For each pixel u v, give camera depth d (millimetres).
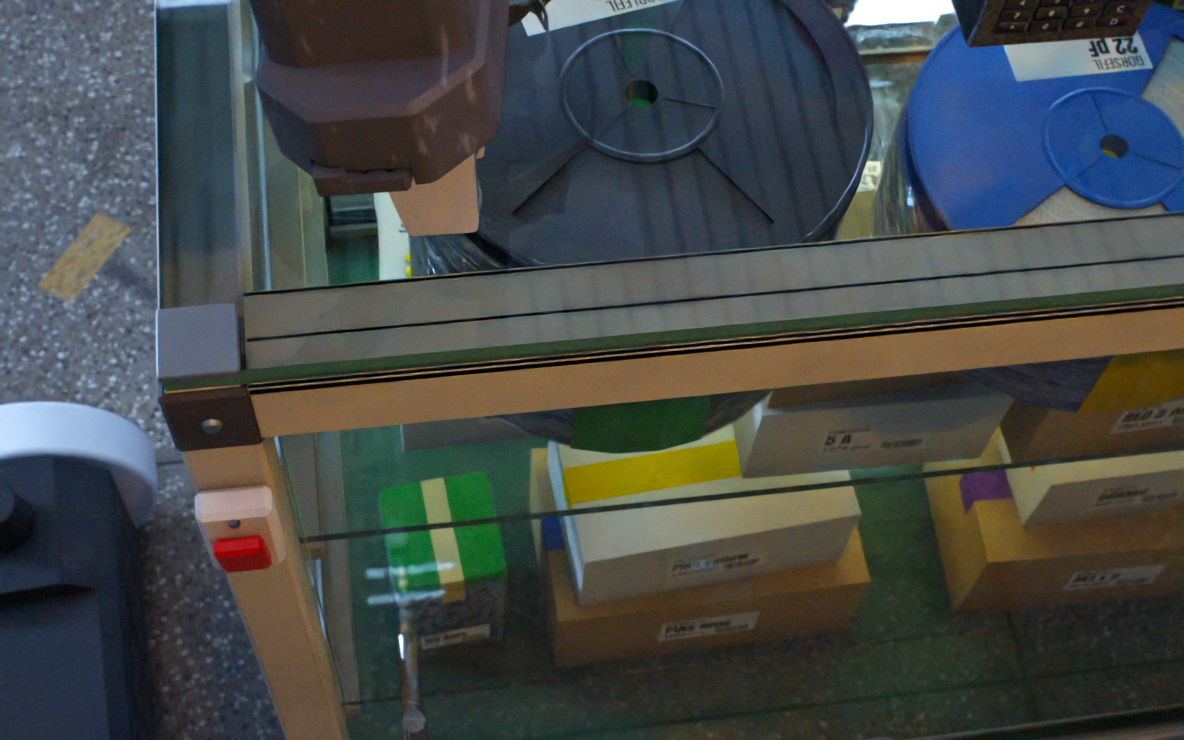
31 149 1650
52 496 1237
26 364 1532
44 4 1741
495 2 398
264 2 367
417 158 379
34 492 1238
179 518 1465
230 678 1397
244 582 583
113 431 1322
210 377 458
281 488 552
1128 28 525
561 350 474
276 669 664
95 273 1582
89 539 1242
